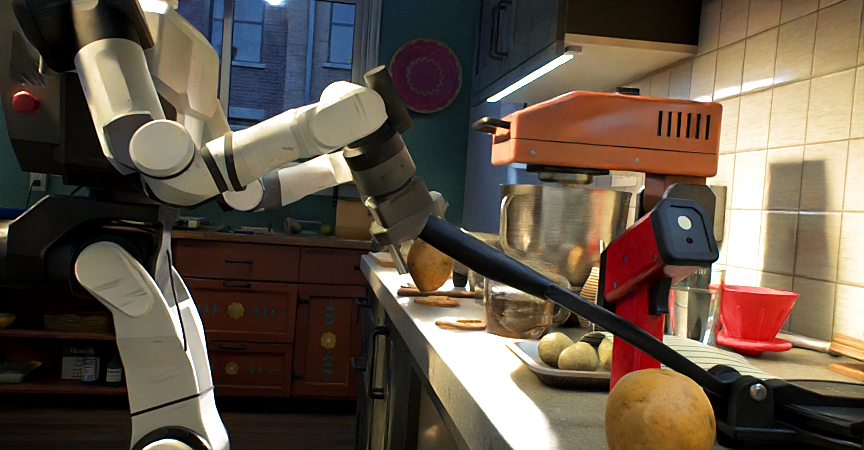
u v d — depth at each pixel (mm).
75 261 1331
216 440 1390
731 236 1581
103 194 1332
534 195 1261
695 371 627
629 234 719
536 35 1898
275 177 1653
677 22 1773
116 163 1073
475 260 600
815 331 1307
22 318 4182
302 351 3967
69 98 1261
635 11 1758
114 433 3528
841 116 1281
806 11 1394
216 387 3915
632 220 2073
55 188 4234
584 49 1807
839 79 1293
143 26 1163
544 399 753
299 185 1655
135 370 1345
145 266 1350
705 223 692
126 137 1041
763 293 1066
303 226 4420
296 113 1083
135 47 1118
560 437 628
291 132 1087
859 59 1250
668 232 674
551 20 1778
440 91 4489
